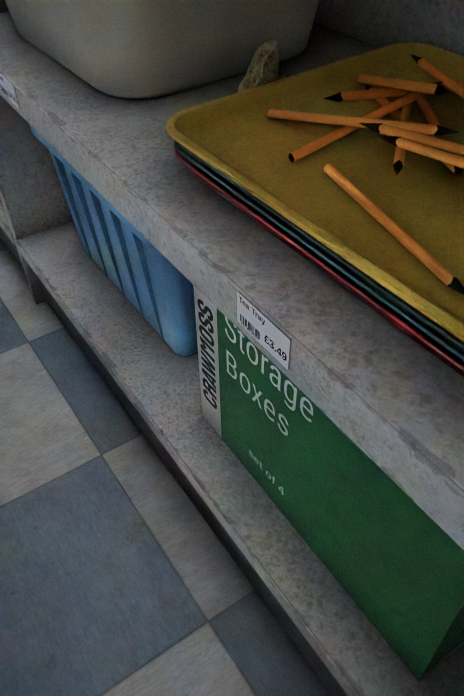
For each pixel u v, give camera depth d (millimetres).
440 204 457
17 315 1176
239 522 694
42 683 719
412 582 511
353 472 521
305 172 493
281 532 685
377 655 593
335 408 388
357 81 616
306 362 395
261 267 453
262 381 604
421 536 471
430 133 473
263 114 567
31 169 1034
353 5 768
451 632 510
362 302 423
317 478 586
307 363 394
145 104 655
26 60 747
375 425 357
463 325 340
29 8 713
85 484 908
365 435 371
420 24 699
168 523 861
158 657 737
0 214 1151
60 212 1111
